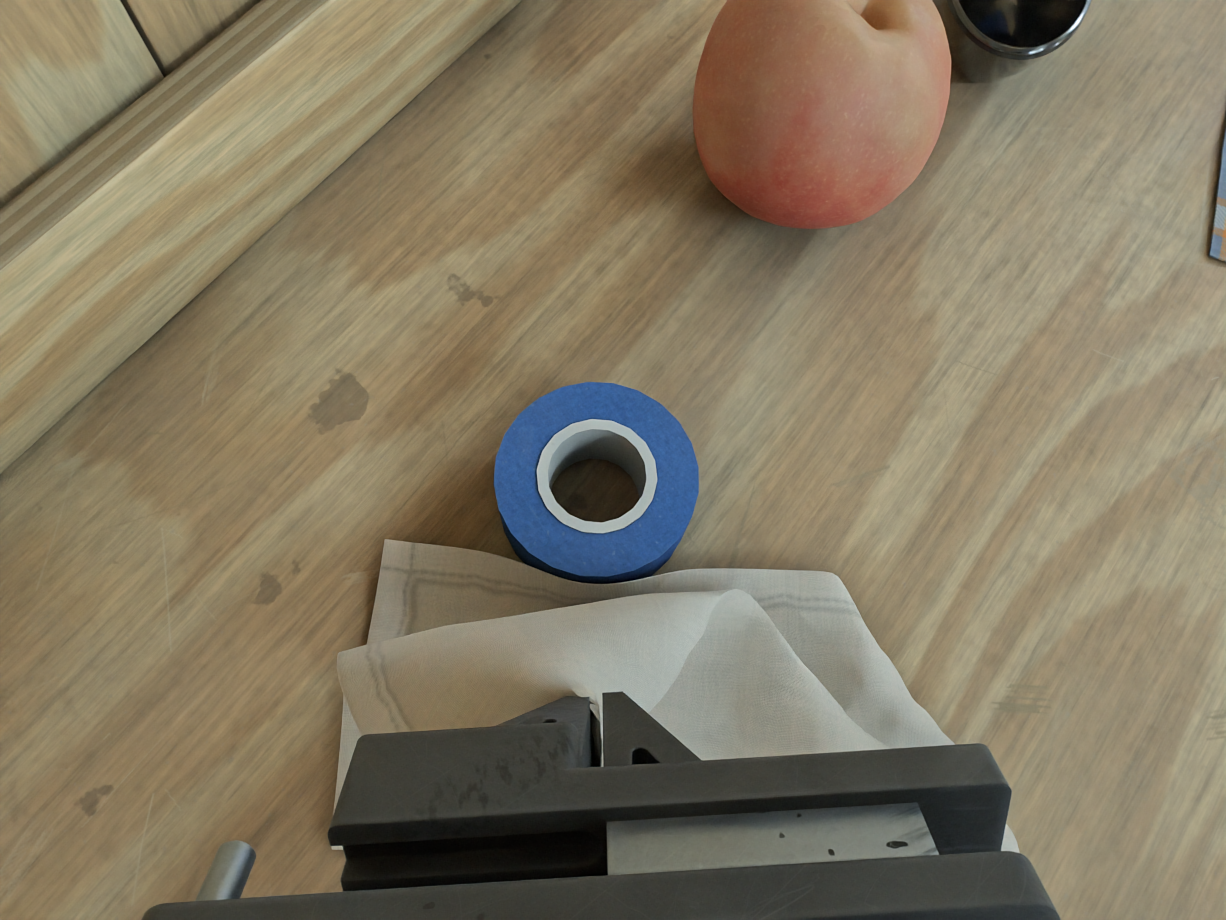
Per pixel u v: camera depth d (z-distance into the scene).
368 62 0.289
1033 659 0.264
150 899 0.231
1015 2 0.346
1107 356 0.300
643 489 0.261
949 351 0.298
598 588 0.247
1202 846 0.248
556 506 0.246
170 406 0.277
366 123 0.307
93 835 0.236
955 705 0.258
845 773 0.116
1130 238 0.317
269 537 0.265
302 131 0.283
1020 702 0.259
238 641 0.254
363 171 0.310
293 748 0.245
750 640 0.254
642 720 0.164
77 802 0.238
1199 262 0.315
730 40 0.255
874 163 0.260
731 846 0.110
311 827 0.239
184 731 0.245
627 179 0.315
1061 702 0.260
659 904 0.100
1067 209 0.320
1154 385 0.297
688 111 0.326
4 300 0.230
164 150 0.243
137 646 0.252
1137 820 0.250
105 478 0.269
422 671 0.202
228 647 0.254
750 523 0.274
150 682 0.249
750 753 0.239
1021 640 0.266
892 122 0.252
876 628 0.265
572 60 0.332
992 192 0.321
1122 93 0.339
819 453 0.283
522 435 0.254
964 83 0.337
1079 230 0.317
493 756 0.122
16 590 0.256
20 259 0.227
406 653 0.215
